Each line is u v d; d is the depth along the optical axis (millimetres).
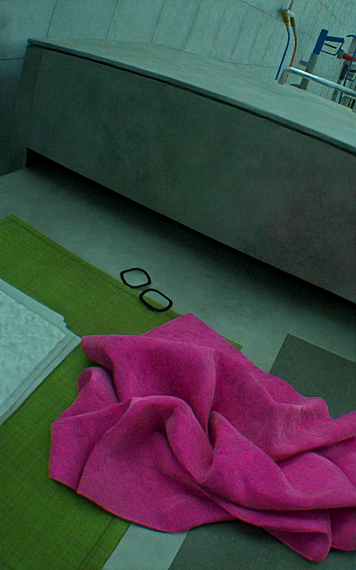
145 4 881
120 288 437
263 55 1892
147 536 212
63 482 208
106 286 430
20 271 387
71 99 525
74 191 589
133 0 828
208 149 499
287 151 476
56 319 347
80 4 672
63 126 543
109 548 189
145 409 267
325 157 467
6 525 163
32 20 572
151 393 310
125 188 547
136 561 190
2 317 312
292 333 484
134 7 848
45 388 282
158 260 517
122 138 524
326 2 2515
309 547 236
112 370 319
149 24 945
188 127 496
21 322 319
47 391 281
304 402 371
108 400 283
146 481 249
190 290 487
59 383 294
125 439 260
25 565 145
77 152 550
